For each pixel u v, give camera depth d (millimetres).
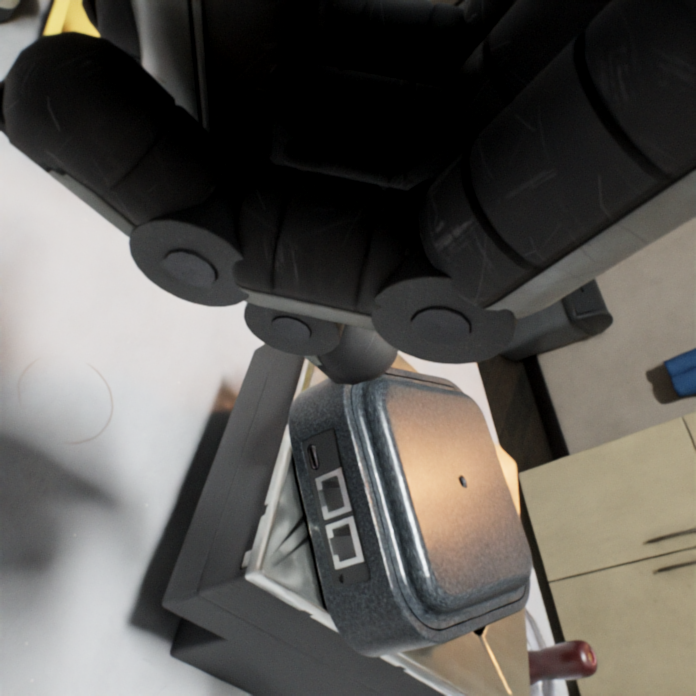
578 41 74
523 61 97
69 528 280
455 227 88
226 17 95
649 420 2621
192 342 384
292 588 223
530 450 2687
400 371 280
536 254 83
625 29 66
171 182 94
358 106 114
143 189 93
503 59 99
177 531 320
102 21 107
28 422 287
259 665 282
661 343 2675
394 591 213
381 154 115
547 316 2744
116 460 311
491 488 279
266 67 104
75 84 85
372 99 114
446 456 261
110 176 91
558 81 73
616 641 1897
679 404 2562
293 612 239
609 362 2801
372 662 262
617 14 67
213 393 378
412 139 113
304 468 244
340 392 241
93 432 309
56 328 318
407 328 103
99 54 87
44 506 276
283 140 117
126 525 301
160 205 95
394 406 247
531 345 2845
